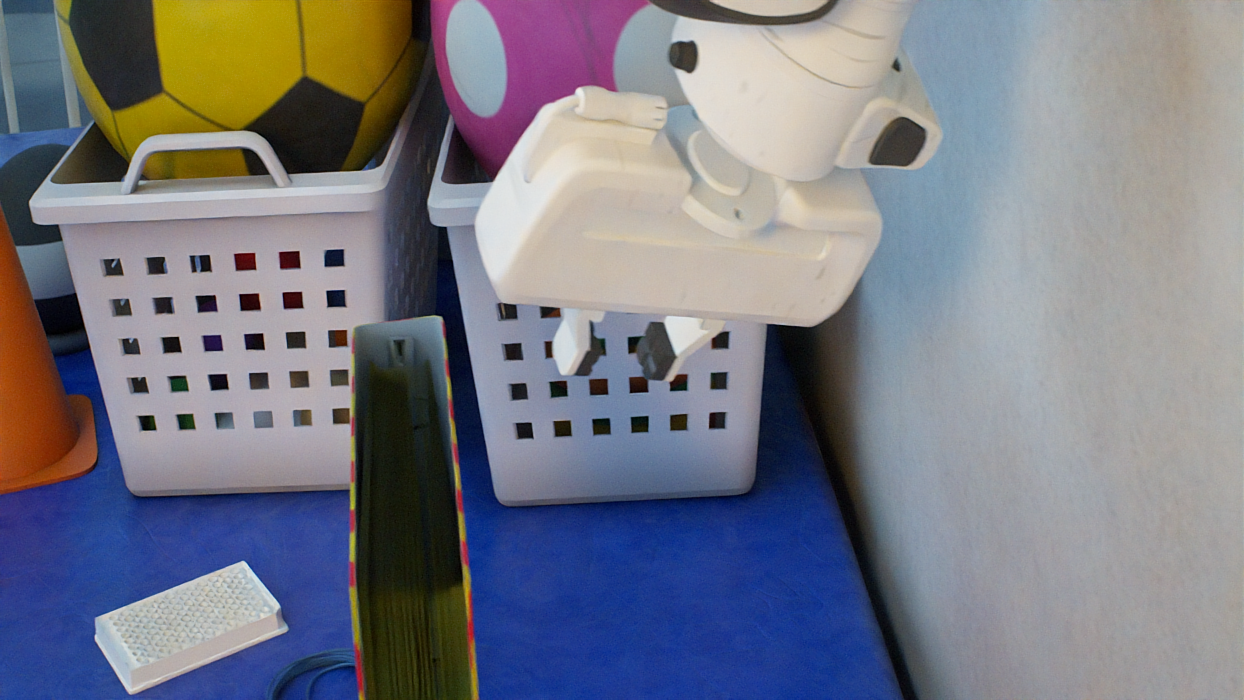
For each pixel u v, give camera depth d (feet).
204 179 5.285
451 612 3.048
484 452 5.776
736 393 5.345
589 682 4.782
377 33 5.410
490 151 5.319
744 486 5.457
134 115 5.378
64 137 8.340
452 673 3.242
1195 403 2.834
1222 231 2.685
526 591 5.135
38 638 5.098
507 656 4.894
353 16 5.335
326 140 5.455
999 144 3.832
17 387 5.788
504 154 5.278
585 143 2.868
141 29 5.246
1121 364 3.162
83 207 5.228
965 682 4.427
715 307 3.165
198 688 4.860
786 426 5.810
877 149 2.969
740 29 2.793
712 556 5.226
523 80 5.118
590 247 2.958
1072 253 3.392
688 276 3.090
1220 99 2.662
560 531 5.376
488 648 4.928
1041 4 3.483
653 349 3.274
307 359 5.478
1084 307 3.343
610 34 5.034
